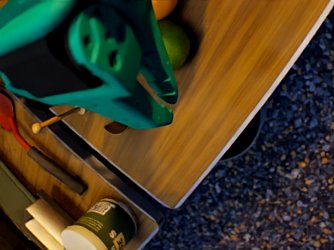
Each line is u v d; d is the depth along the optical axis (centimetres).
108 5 7.4
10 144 56.4
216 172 123.0
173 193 38.9
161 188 39.6
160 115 12.9
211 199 130.4
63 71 7.3
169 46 25.0
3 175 55.1
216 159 33.7
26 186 60.1
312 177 102.6
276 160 108.3
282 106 99.0
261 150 108.8
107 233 38.6
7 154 59.1
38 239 48.9
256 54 26.9
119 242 39.7
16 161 57.9
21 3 7.4
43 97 9.0
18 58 7.1
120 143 39.9
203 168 35.0
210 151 33.6
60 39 6.8
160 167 38.1
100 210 41.8
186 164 35.9
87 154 46.9
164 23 25.7
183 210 141.7
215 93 30.5
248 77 28.2
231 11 26.3
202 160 34.6
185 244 151.3
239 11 26.0
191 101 32.2
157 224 43.1
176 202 39.3
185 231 147.8
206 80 30.4
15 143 55.0
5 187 53.3
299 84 93.1
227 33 27.4
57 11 5.8
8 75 8.0
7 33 6.4
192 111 32.7
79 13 6.5
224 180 123.0
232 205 126.2
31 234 48.9
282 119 101.4
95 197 47.9
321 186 103.1
